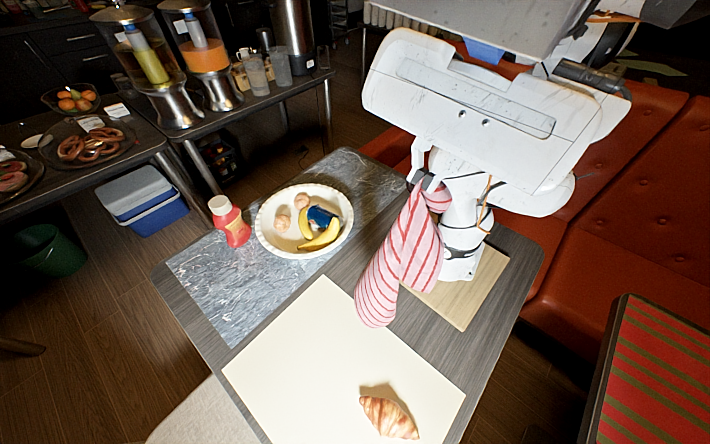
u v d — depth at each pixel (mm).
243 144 2449
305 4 1374
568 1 81
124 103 1398
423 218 294
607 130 177
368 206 896
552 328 1045
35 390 1181
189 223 1821
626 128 982
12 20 1953
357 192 942
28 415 1122
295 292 693
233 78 1442
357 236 814
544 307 1010
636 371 570
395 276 352
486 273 711
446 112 218
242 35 2994
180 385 1192
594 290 1010
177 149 2400
